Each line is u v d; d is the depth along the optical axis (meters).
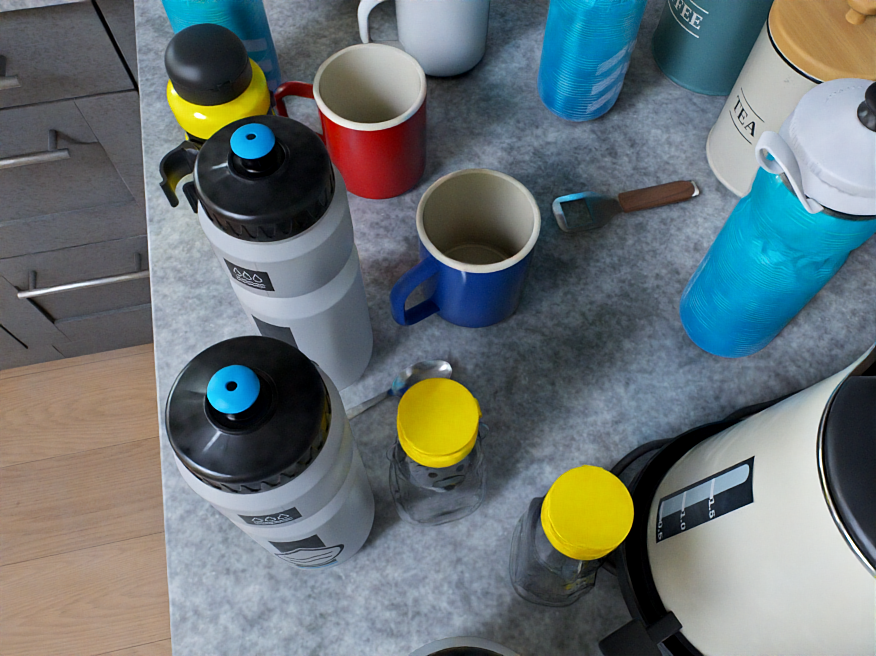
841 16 0.500
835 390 0.309
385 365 0.543
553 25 0.564
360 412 0.516
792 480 0.312
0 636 1.296
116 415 1.474
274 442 0.290
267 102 0.512
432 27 0.608
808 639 0.339
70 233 1.100
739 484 0.354
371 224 0.596
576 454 0.517
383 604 0.472
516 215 0.527
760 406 0.528
